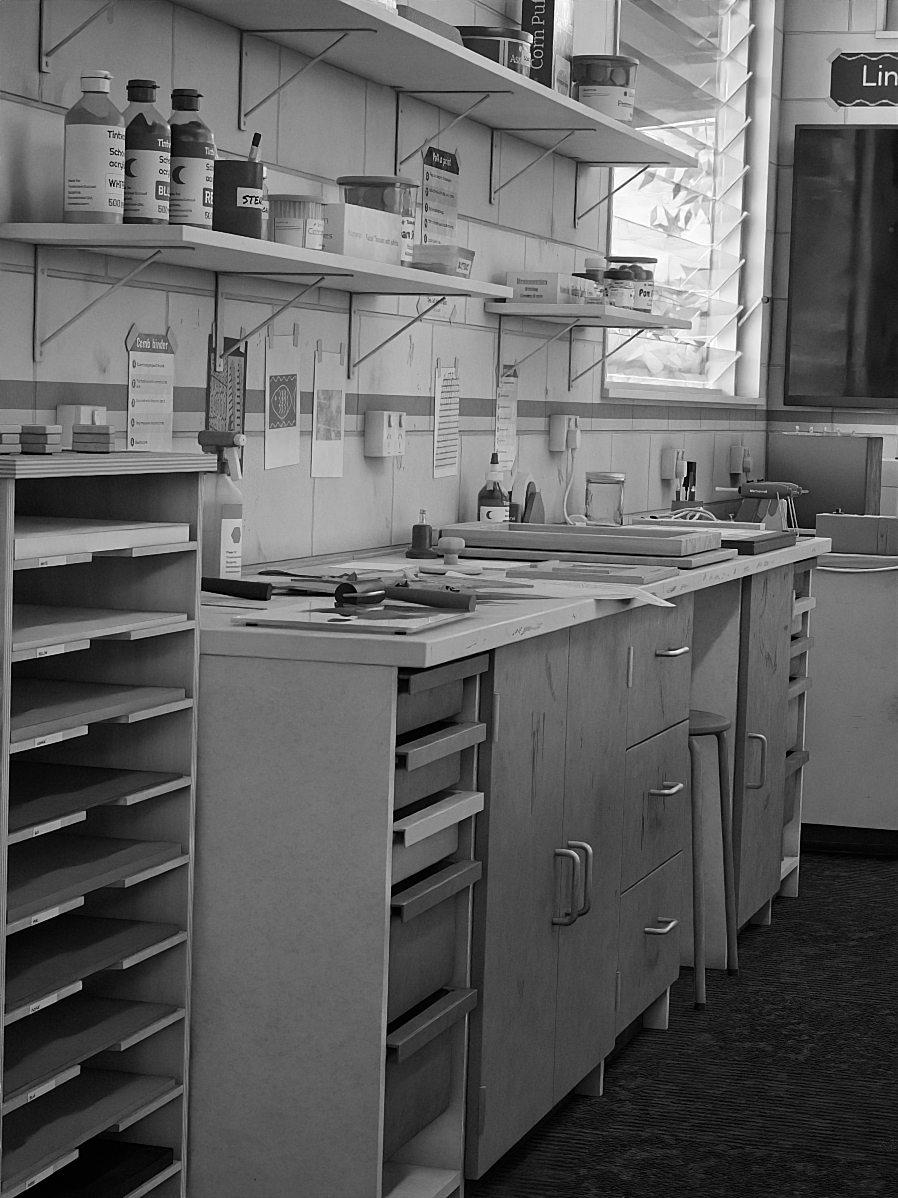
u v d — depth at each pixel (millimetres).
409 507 4633
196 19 3607
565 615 3491
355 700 2940
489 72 4152
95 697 2765
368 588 3375
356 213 3757
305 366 4091
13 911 2499
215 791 2997
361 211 3775
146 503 2888
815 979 4892
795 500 7003
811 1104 4005
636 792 4060
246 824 2988
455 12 4736
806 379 7840
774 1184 3583
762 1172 3638
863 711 6128
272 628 3010
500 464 5171
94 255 3334
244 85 3774
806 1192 3551
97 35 3308
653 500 6512
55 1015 2832
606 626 3807
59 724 2574
